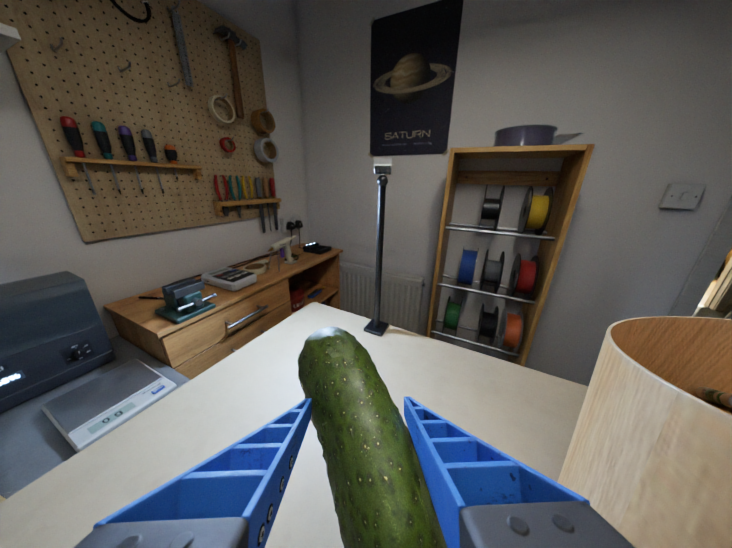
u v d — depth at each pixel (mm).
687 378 237
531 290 956
